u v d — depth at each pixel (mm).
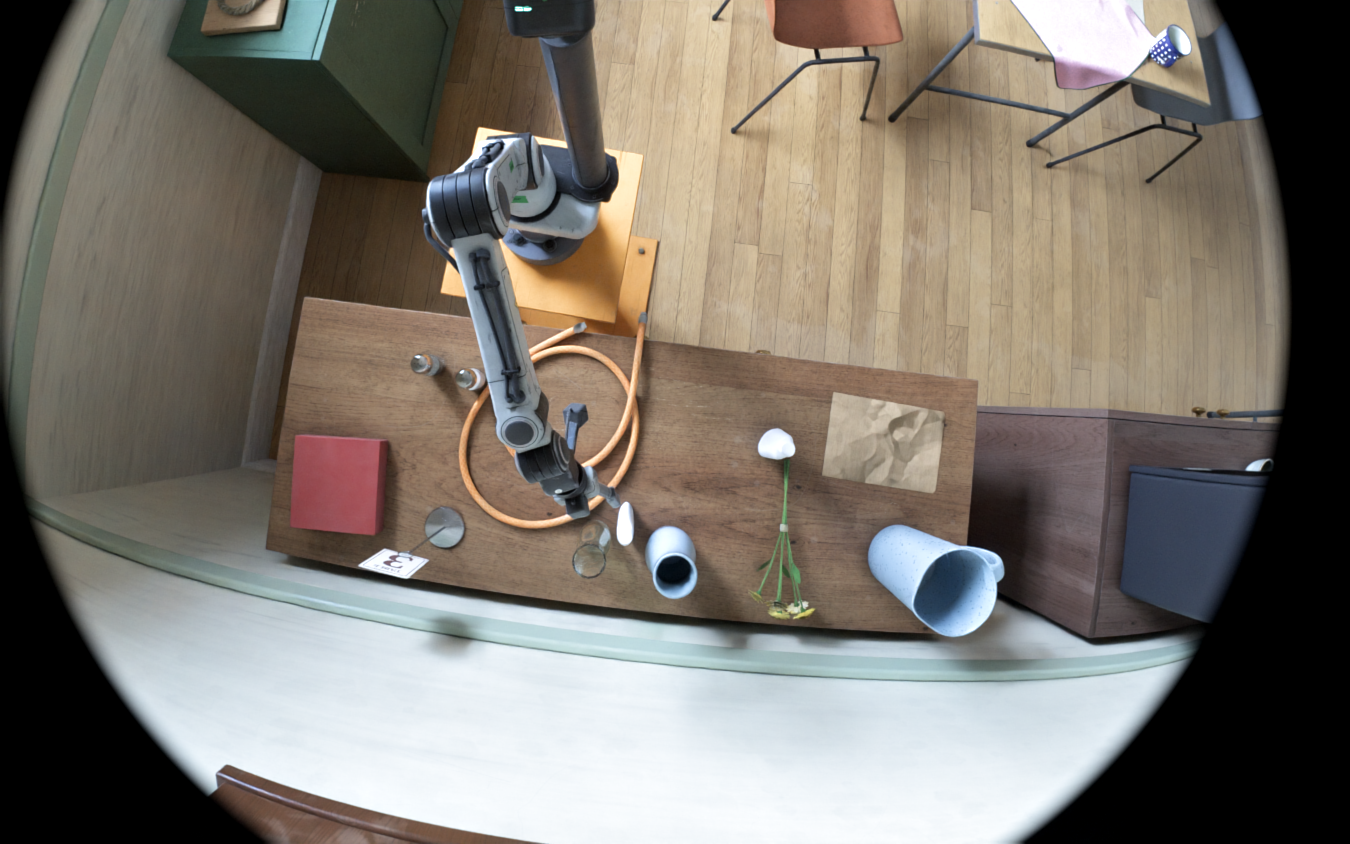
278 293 1771
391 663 710
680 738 632
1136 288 1935
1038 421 1214
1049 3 1285
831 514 995
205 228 1422
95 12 942
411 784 484
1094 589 962
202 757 429
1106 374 1888
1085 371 1888
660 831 469
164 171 1249
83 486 1070
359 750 519
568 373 1021
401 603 870
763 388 1024
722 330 1884
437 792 480
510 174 643
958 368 1881
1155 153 2016
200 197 1387
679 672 804
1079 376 1885
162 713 471
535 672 752
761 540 987
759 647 921
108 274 1119
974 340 1895
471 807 468
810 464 1007
